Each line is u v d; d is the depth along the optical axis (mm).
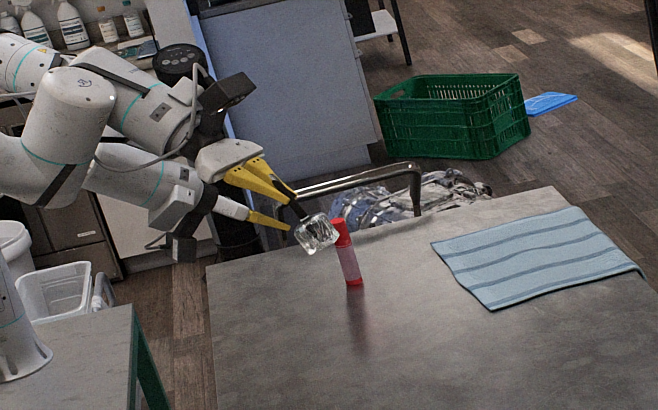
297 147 5750
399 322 2180
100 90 1760
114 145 2120
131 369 2550
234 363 2166
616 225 4547
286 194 1774
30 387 2524
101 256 5006
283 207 2694
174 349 4348
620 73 6320
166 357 4301
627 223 4543
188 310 4644
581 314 2064
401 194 4577
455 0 8828
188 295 4780
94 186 2114
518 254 2325
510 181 5202
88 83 1764
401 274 2372
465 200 4497
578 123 5721
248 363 2154
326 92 5673
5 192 1799
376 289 2332
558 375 1894
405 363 2033
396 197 4562
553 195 2587
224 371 2145
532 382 1890
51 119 1745
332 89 5671
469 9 8458
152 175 2134
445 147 5637
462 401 1881
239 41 5551
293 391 2024
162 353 4338
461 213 2601
